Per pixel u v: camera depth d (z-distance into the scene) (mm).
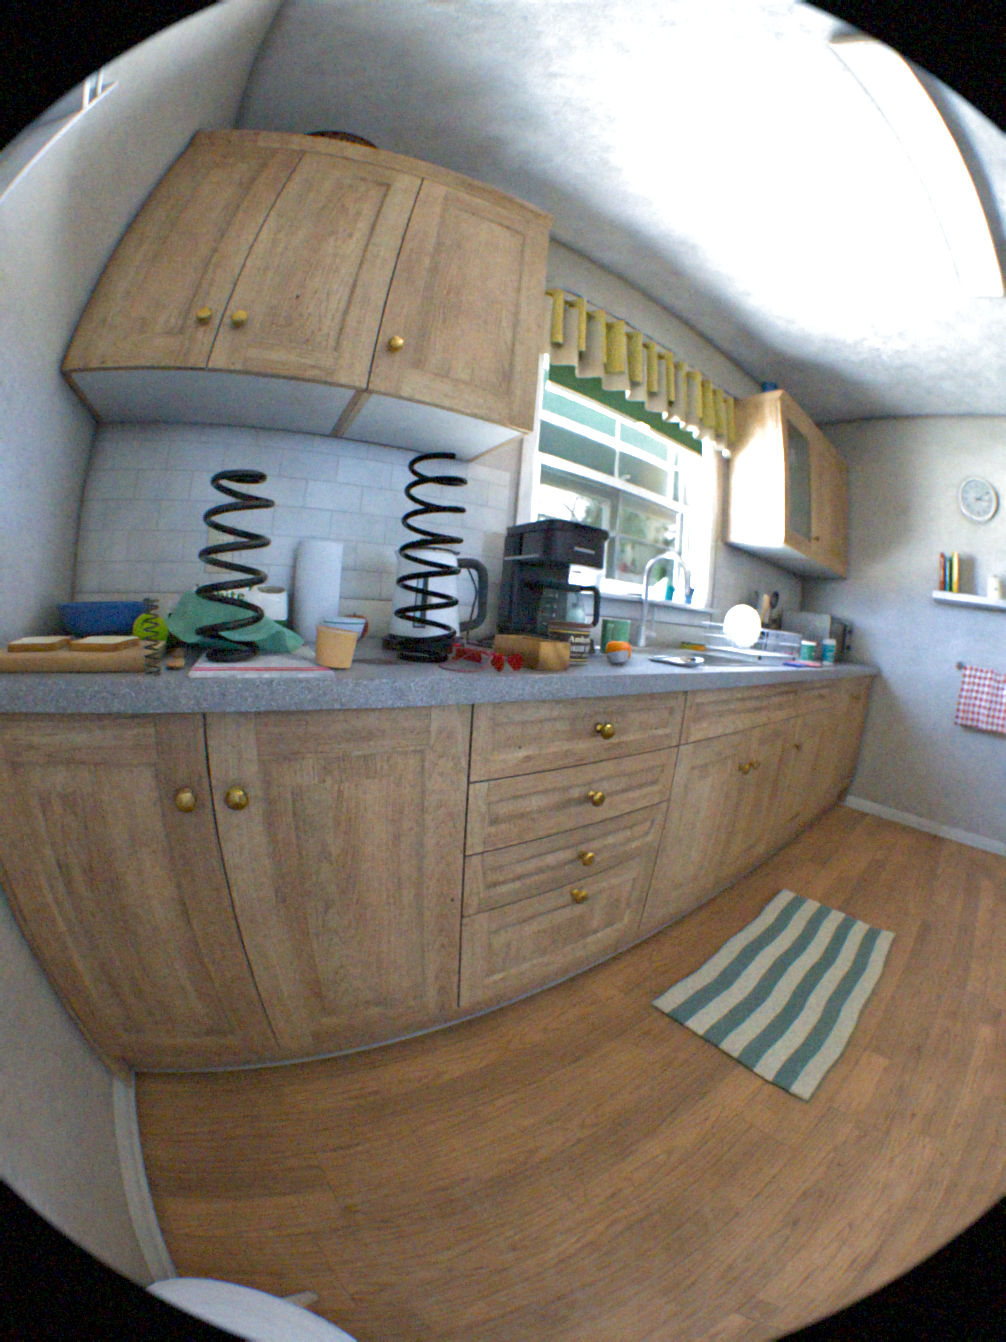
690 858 1188
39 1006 262
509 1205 383
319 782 595
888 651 2114
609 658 1061
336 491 1061
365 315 714
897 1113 358
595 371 1324
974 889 1127
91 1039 354
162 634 617
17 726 334
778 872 1623
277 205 523
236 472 510
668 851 1107
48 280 218
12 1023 170
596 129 635
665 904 1165
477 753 731
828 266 965
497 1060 779
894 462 1942
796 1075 613
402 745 657
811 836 1931
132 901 441
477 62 366
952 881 1250
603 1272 203
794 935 1184
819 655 2159
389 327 748
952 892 1171
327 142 488
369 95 458
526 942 874
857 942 1065
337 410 857
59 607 555
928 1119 279
